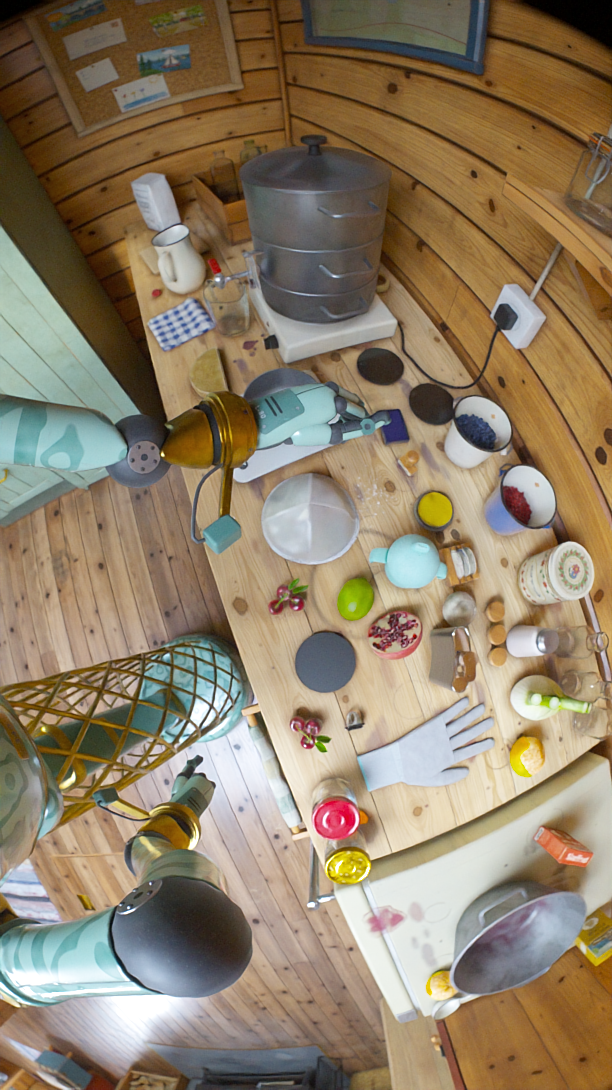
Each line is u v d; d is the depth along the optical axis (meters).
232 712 1.195
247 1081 0.817
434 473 0.659
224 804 1.329
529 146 0.204
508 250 0.403
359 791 0.578
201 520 0.678
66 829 1.344
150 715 0.996
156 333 0.755
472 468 0.655
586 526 0.540
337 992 1.087
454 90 0.196
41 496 1.538
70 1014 1.050
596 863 0.445
